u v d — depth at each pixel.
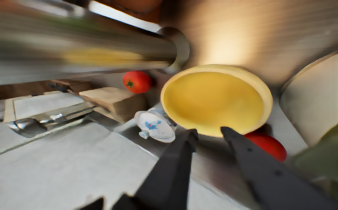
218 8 0.091
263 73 0.102
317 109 0.052
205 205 0.156
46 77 0.051
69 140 0.306
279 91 0.104
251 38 0.092
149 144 0.241
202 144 0.234
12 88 0.774
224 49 0.107
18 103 0.361
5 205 0.165
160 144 0.240
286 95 0.086
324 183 0.137
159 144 0.240
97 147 0.275
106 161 0.234
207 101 0.151
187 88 0.153
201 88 0.143
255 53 0.096
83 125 0.381
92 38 0.052
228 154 0.207
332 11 0.066
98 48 0.055
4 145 0.296
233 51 0.104
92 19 0.052
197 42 0.116
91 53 0.054
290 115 0.078
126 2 0.079
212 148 0.223
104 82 0.313
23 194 0.178
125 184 0.187
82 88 0.353
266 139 0.114
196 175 0.171
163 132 0.155
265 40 0.088
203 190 0.174
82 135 0.326
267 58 0.094
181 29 0.117
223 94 0.132
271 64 0.095
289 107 0.079
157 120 0.152
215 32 0.102
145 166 0.219
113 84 0.289
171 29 0.119
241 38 0.095
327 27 0.070
